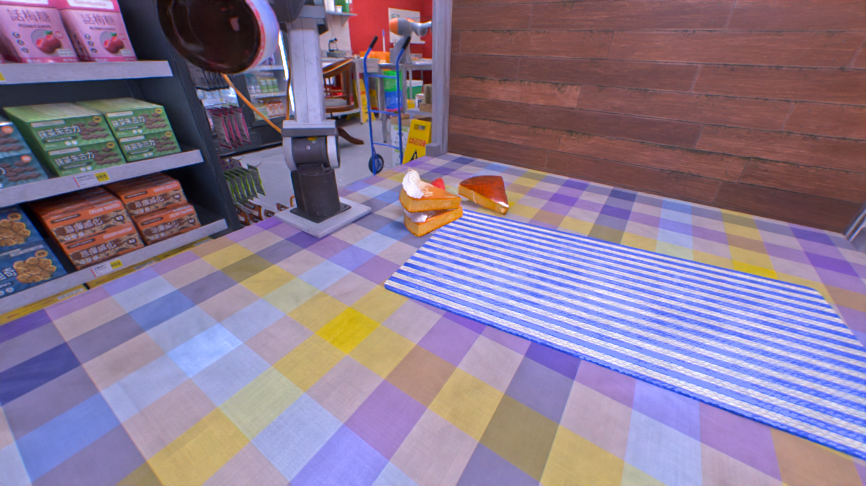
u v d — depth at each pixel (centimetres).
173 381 34.5
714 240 62.9
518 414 32.3
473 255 55.8
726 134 69.7
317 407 32.4
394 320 42.8
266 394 33.5
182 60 104.8
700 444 30.2
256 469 27.6
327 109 350.5
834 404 33.5
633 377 36.1
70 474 27.0
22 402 32.2
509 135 96.2
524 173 93.8
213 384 34.3
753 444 30.3
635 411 32.8
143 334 39.9
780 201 69.5
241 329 40.9
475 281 49.7
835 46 57.0
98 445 29.0
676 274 52.4
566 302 46.1
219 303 44.8
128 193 112.4
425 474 27.6
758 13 60.3
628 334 41.1
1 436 29.4
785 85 62.2
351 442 29.6
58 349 37.7
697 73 68.2
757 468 28.5
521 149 96.0
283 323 41.9
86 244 103.6
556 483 27.2
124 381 34.4
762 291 49.2
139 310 43.4
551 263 54.3
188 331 40.4
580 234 63.8
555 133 88.9
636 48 72.0
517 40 84.4
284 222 65.3
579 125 84.7
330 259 54.5
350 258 54.9
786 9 58.3
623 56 73.8
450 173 92.4
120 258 110.6
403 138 309.4
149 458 28.1
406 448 29.3
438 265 53.1
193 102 110.5
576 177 90.7
